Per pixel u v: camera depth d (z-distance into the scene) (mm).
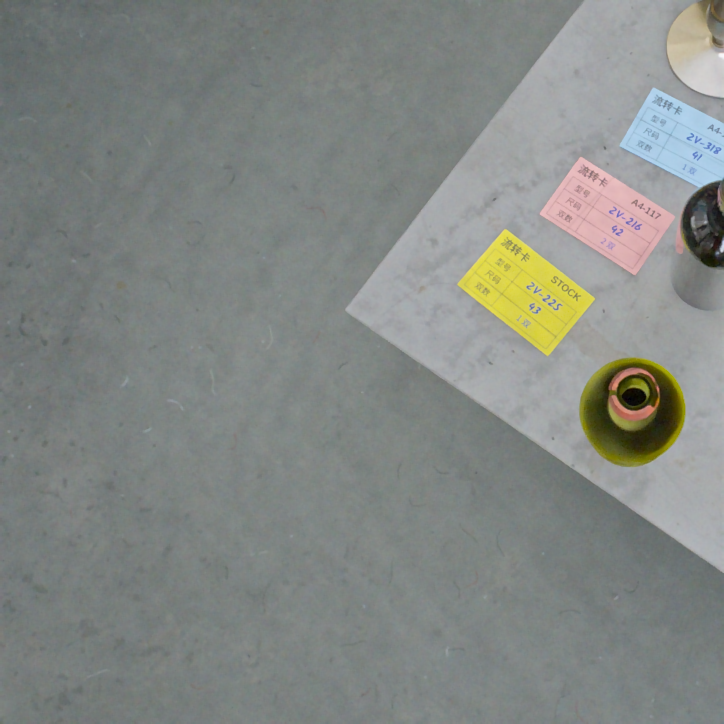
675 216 1129
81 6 1944
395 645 1721
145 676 1694
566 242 1118
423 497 1776
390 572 1746
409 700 1704
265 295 1840
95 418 1781
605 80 1161
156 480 1763
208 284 1840
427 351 1085
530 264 1109
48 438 1770
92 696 1684
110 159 1882
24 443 1767
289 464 1778
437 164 1907
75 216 1856
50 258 1838
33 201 1859
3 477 1753
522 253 1111
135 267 1841
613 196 1129
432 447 1795
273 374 1810
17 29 1929
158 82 1918
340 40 1952
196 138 1898
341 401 1805
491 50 1961
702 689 1727
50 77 1911
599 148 1143
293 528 1755
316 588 1736
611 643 1737
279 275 1849
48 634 1702
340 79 1935
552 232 1119
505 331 1094
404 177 1899
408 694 1706
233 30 1947
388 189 1892
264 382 1807
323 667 1709
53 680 1687
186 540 1744
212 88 1920
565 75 1160
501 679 1717
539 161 1136
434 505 1774
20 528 1736
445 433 1801
